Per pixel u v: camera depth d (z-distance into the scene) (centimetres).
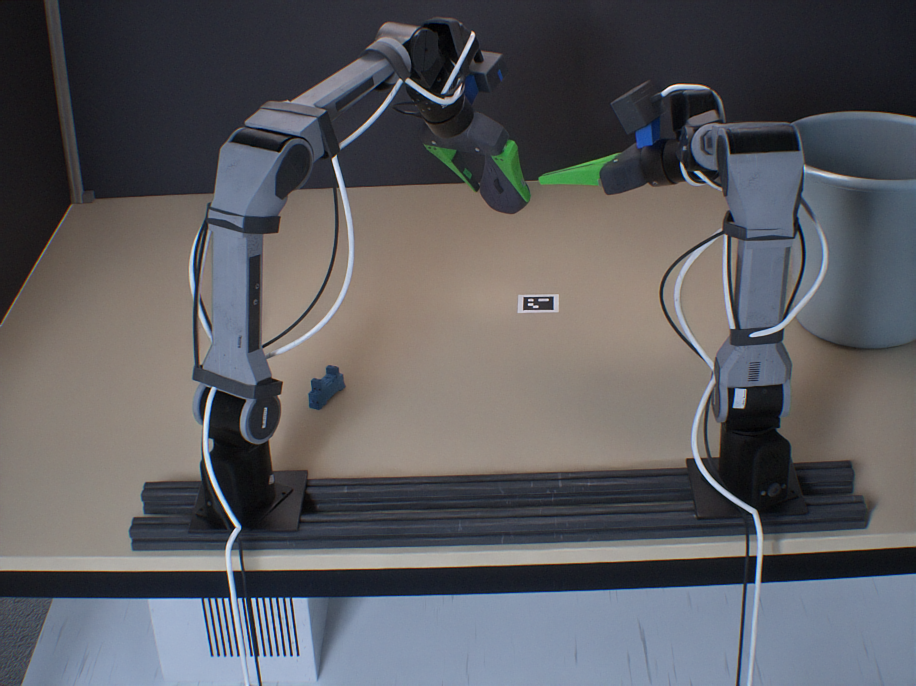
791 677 230.4
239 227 170.9
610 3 265.7
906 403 205.8
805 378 213.2
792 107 273.2
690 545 180.3
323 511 189.6
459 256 253.5
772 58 269.3
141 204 279.7
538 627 245.2
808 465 188.1
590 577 183.6
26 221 253.9
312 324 234.5
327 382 212.8
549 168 279.3
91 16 267.9
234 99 274.5
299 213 272.3
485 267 249.4
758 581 176.0
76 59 271.4
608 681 232.5
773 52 268.8
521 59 270.5
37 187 260.5
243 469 179.3
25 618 289.9
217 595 185.9
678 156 198.4
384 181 281.0
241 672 234.9
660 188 275.2
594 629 244.0
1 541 186.1
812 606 245.6
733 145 163.3
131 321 238.1
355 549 182.6
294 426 208.2
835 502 181.0
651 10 266.1
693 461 189.3
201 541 182.9
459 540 181.8
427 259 253.0
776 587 250.8
